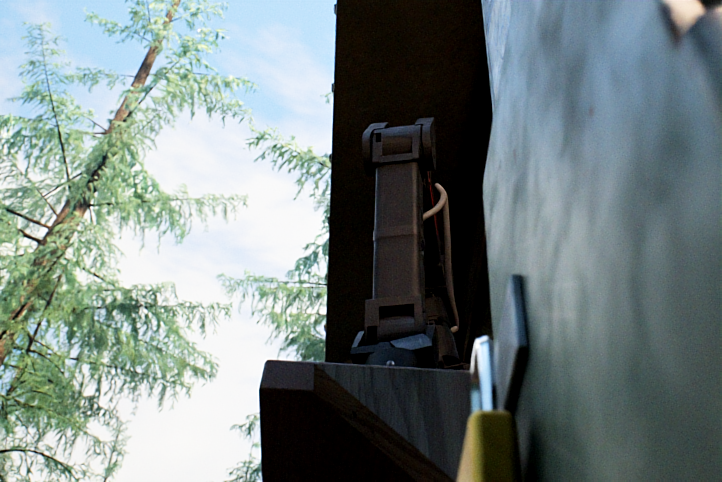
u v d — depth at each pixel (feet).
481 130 7.222
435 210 3.450
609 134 0.656
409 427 2.049
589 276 0.683
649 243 0.537
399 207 3.105
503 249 1.174
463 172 7.406
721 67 0.431
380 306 2.814
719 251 0.425
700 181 0.458
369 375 2.164
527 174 1.024
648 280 0.533
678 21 0.533
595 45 0.726
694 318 0.451
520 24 1.185
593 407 0.639
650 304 0.526
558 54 0.889
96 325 48.211
